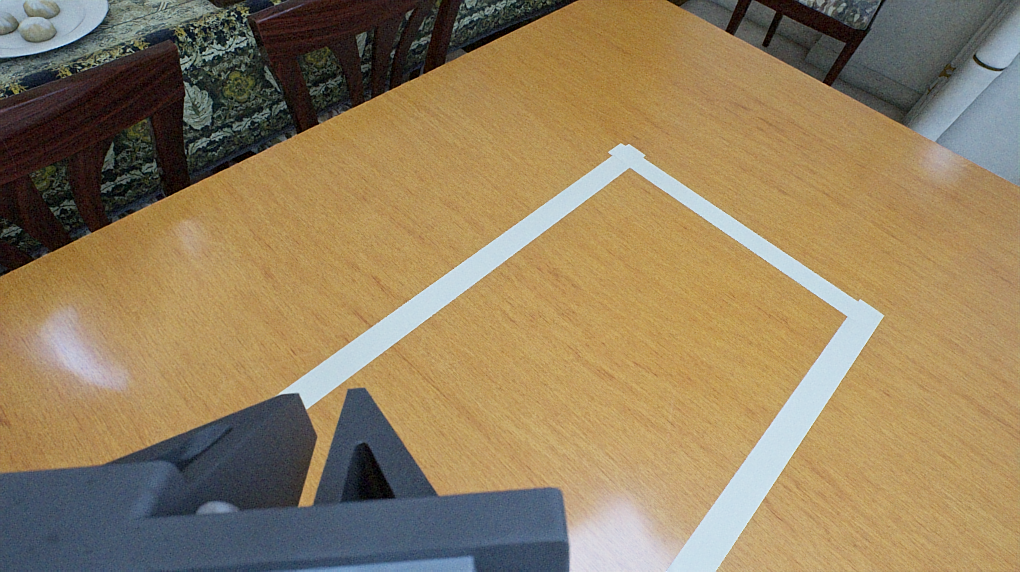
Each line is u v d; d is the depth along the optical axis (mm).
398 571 65
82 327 576
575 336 631
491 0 1427
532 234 715
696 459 559
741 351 641
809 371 634
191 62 942
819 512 540
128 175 979
